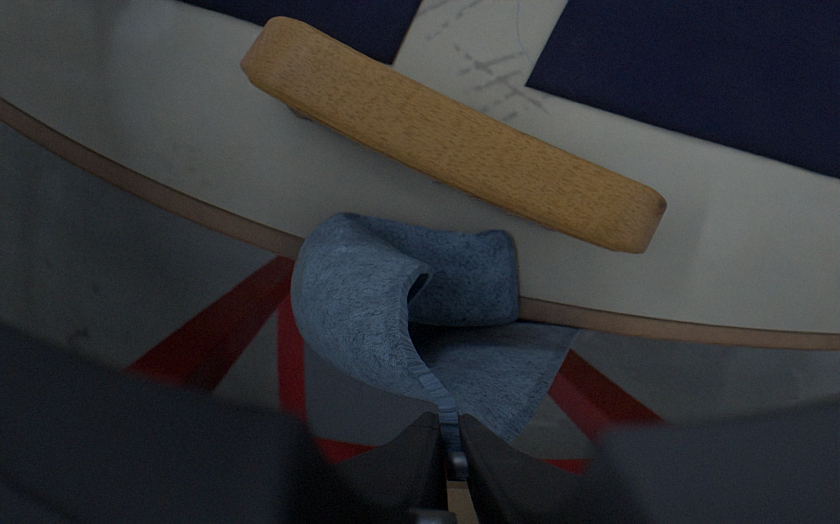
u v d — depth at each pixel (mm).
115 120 204
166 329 699
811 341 318
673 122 327
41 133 179
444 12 296
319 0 269
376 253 182
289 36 186
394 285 147
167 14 232
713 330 298
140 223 756
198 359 259
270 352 784
